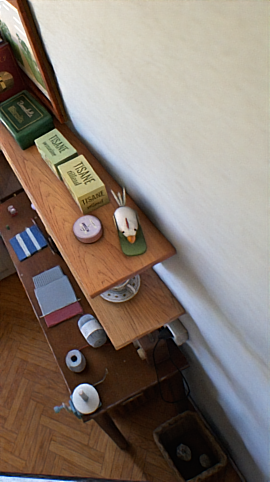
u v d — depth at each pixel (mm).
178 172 663
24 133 1268
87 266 944
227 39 388
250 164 459
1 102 1515
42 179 1194
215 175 550
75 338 1574
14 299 2599
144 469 1785
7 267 2599
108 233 984
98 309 1191
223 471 1612
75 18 744
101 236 986
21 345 2375
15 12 1123
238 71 397
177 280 1019
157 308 1131
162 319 1106
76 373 1486
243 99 412
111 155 998
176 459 1760
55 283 1760
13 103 1398
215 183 562
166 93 561
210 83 451
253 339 732
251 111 409
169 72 524
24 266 1888
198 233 719
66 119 1250
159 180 767
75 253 980
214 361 1090
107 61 705
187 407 1787
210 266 747
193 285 911
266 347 694
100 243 974
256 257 560
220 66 419
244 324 736
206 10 395
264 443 1038
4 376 2289
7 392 2223
